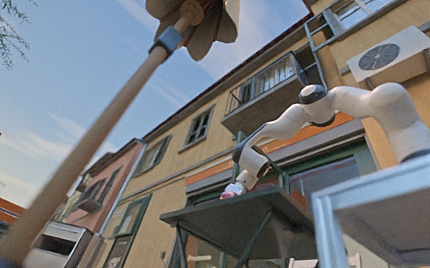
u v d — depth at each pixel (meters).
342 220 0.474
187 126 7.719
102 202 9.792
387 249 0.580
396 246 0.617
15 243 0.253
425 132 0.556
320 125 0.987
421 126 0.622
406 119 0.632
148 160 8.903
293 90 3.514
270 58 6.123
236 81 6.879
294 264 1.422
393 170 0.393
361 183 0.429
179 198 5.079
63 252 2.254
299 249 0.928
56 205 0.302
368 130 2.232
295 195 0.834
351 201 0.427
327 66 4.107
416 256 0.605
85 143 0.363
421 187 0.346
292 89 3.504
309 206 5.314
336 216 0.457
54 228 2.056
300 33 5.482
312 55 4.719
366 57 2.418
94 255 2.063
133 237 2.794
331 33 3.863
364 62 2.395
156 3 0.882
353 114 0.807
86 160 0.355
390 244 0.613
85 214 10.783
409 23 2.678
